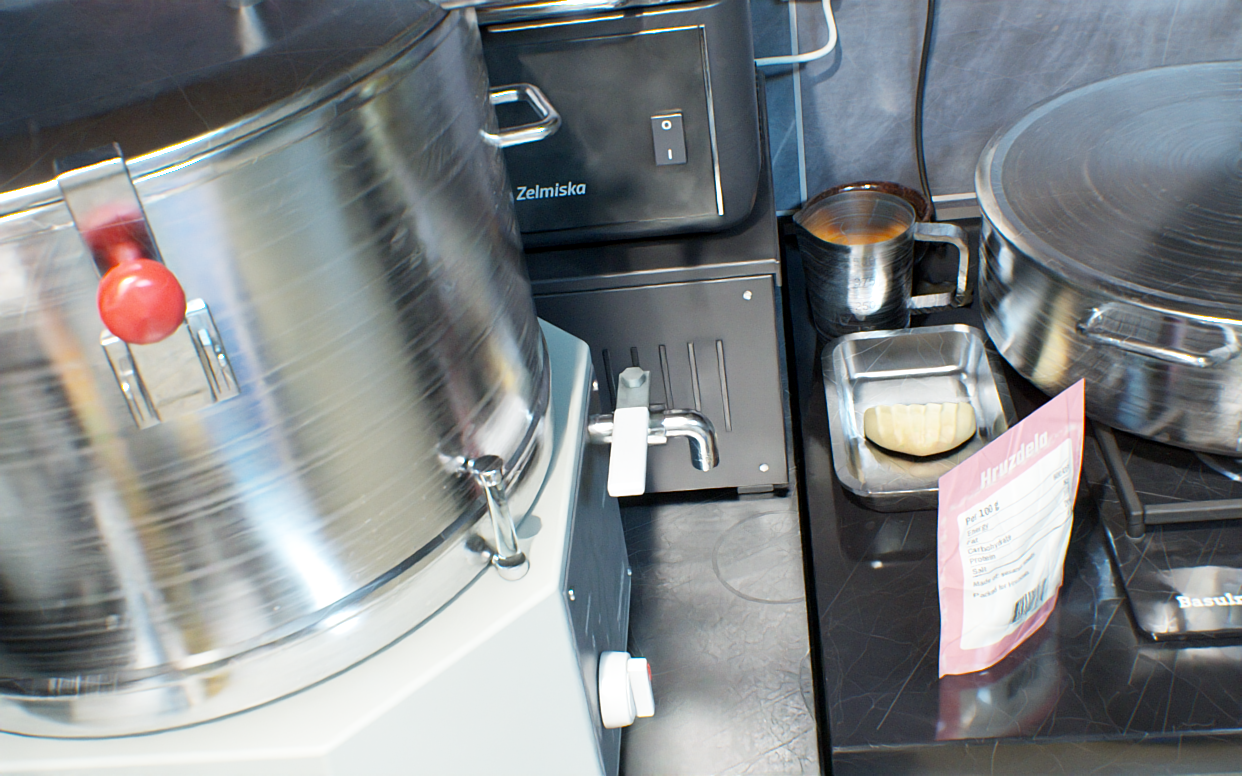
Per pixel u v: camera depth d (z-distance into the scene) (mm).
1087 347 907
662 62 829
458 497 625
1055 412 782
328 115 497
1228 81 1079
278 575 571
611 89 841
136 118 465
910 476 989
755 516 993
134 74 487
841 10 1174
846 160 1259
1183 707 793
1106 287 870
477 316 611
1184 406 879
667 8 812
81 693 580
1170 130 1020
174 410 479
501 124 859
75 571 542
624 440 718
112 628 561
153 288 421
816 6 1173
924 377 1083
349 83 498
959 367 1080
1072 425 798
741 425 978
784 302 1224
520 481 673
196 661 578
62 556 536
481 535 647
